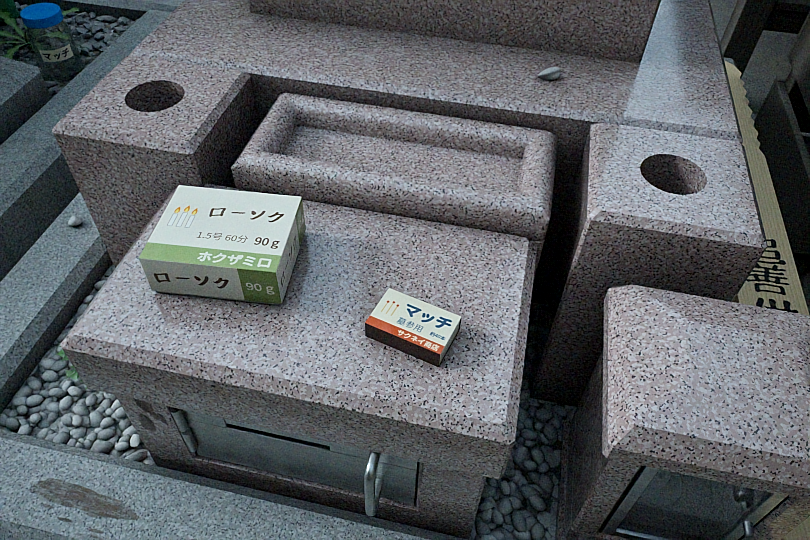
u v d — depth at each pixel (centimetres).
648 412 39.8
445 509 52.0
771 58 140.8
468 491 48.6
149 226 51.6
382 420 41.5
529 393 66.8
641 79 60.3
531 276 49.5
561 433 63.7
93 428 63.1
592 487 47.8
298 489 55.9
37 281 71.3
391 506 54.0
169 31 64.8
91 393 65.8
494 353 43.8
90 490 55.2
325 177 52.5
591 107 56.9
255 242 45.2
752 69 137.4
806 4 109.6
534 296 74.5
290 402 42.6
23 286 70.8
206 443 53.9
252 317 45.5
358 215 53.0
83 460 57.1
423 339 42.5
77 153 55.0
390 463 48.8
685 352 42.1
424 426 40.9
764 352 42.2
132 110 55.2
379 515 56.1
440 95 58.3
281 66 60.6
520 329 45.5
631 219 47.3
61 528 53.0
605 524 51.6
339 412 42.1
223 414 46.2
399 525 54.6
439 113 59.4
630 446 39.9
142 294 46.7
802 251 91.8
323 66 60.8
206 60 61.4
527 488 58.8
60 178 89.7
